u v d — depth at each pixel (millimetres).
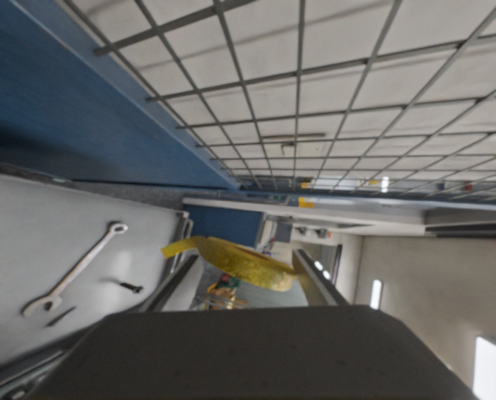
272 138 295
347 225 2076
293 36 143
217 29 145
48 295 265
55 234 262
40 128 280
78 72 140
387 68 158
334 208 1241
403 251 2028
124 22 150
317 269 83
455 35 128
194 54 170
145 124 207
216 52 165
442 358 1327
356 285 3076
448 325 1333
